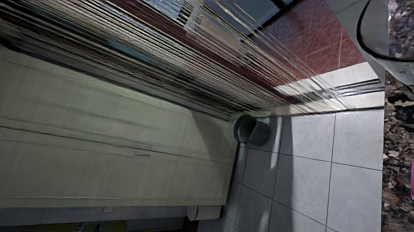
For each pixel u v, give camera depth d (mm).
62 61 1247
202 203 1474
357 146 891
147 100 1241
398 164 176
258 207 1354
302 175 1109
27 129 893
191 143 1433
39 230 3327
